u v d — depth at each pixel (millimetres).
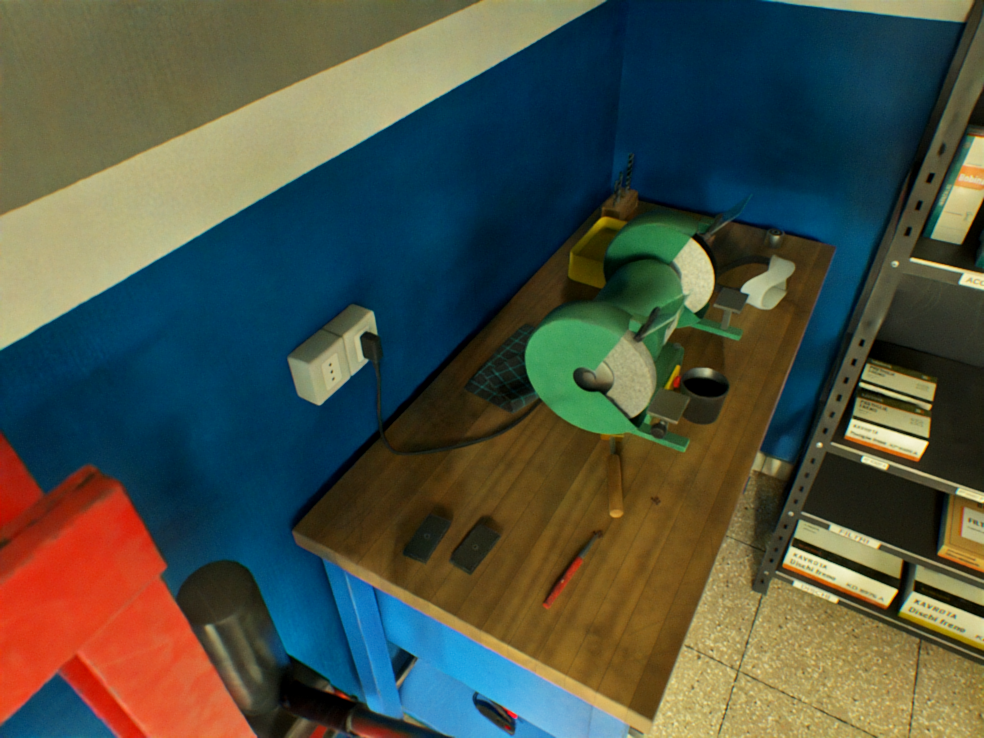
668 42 1687
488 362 1394
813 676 1789
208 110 751
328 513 1121
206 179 776
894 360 1766
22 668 354
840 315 1869
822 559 1810
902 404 1557
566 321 1058
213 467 931
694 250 1271
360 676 1424
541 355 1128
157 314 776
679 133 1802
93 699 576
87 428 744
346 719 611
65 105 621
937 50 1431
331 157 942
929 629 1754
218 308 851
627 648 941
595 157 1810
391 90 1008
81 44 616
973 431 1575
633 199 1845
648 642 947
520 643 949
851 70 1529
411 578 1028
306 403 1064
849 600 1819
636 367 1065
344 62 907
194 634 493
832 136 1624
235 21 745
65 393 708
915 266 1249
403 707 1572
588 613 981
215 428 911
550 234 1707
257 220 861
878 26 1458
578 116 1630
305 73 854
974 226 1325
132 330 754
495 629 965
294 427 1057
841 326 1885
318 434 1117
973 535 1614
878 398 1573
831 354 1948
